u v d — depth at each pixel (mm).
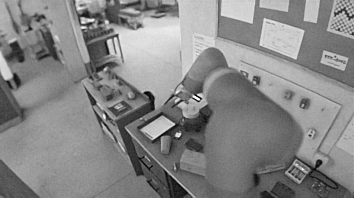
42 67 4618
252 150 331
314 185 927
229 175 340
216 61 658
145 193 1917
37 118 2940
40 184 1971
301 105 919
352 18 581
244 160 334
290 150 353
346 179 884
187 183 1034
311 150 1008
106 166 2190
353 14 571
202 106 1441
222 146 339
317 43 738
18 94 3622
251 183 353
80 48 3491
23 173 2081
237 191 341
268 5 826
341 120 801
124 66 4182
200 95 1507
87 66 3805
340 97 764
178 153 1199
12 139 2559
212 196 371
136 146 1467
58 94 3484
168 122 1409
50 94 3508
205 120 1374
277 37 874
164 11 8281
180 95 843
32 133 2657
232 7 981
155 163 1282
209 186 378
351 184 867
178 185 1390
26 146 2445
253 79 1089
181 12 1306
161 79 3648
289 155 361
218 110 372
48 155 2319
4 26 5471
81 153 2347
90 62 4133
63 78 3989
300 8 722
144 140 1295
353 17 576
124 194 1909
